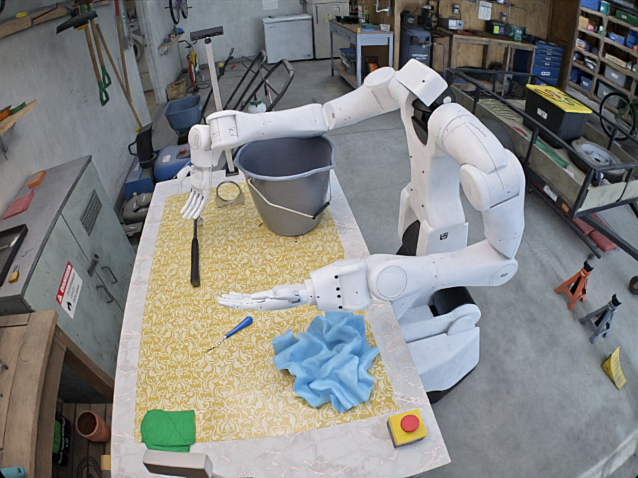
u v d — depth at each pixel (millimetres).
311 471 622
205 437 678
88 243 1304
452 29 3648
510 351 1537
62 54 1602
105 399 1285
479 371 1482
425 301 1392
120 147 2709
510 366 1475
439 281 707
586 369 1367
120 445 637
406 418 634
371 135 3271
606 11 3553
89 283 1252
